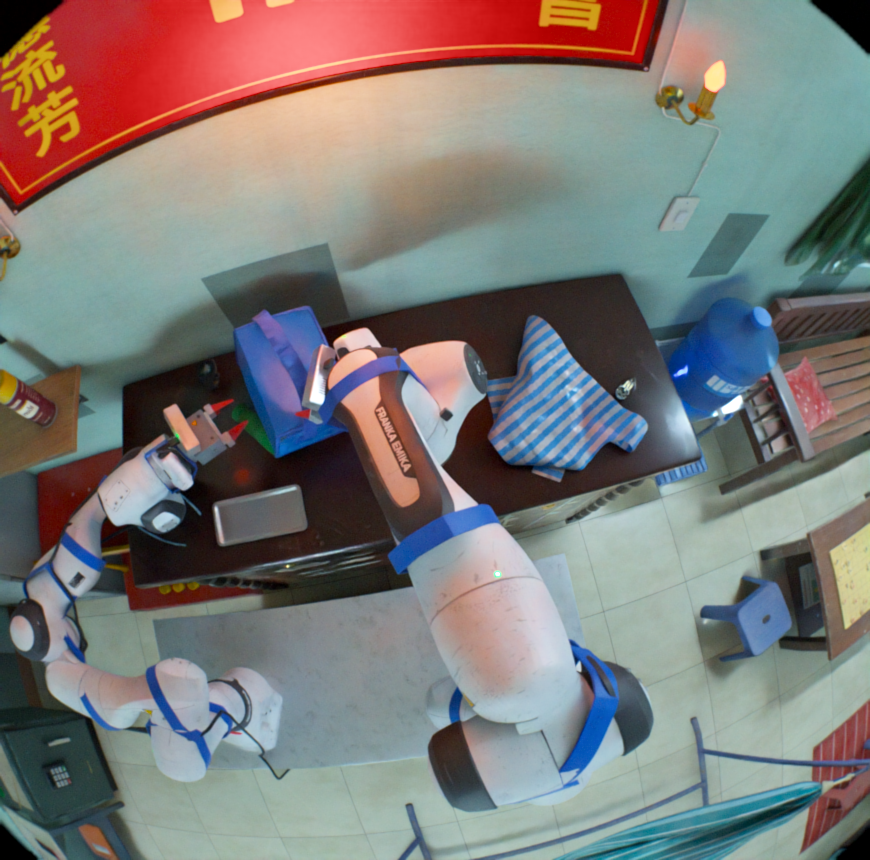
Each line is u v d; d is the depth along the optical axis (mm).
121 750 1631
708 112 538
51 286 673
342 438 1017
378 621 1058
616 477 986
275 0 347
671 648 1818
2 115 282
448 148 688
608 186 835
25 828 716
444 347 612
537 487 982
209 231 723
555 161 753
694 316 1496
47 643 616
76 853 1038
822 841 1209
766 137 685
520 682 337
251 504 971
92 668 672
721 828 1104
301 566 1340
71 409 885
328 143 624
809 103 553
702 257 1139
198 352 1059
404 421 470
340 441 1015
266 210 722
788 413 1453
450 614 390
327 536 954
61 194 505
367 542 951
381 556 1522
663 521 1995
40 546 1276
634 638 1841
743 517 1989
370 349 531
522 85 578
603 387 1049
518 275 1093
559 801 412
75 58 285
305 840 1539
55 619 677
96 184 525
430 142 669
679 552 1950
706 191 869
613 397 1042
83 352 895
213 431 777
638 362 1069
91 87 351
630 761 1658
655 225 980
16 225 502
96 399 1091
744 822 1073
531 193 830
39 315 724
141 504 727
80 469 1364
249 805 1591
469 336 1088
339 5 382
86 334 845
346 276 957
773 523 1974
